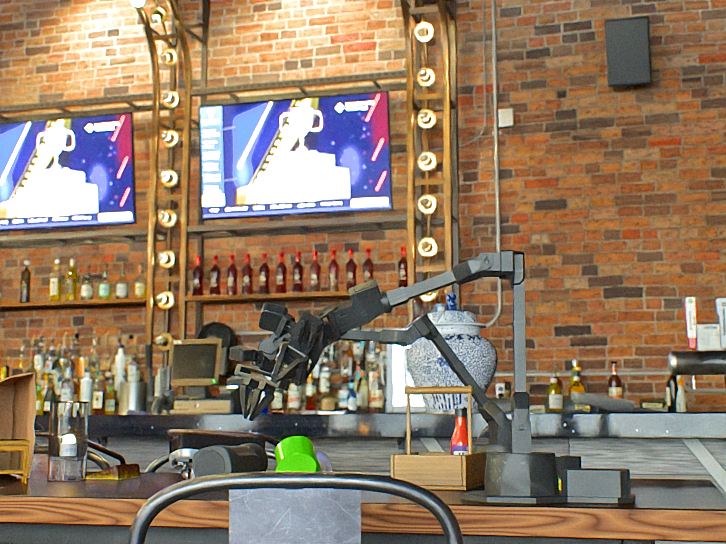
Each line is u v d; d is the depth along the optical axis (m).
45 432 3.407
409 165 6.861
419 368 3.730
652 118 6.820
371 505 1.832
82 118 7.472
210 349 6.764
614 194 6.814
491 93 7.129
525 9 7.151
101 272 7.711
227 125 7.182
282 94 7.463
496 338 6.880
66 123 7.505
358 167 6.934
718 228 6.613
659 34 6.887
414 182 6.855
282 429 3.755
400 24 7.375
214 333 7.198
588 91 6.956
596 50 6.982
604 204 6.821
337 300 7.120
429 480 2.161
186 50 7.348
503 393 6.769
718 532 1.679
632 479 2.504
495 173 7.027
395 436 3.644
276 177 7.081
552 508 1.751
